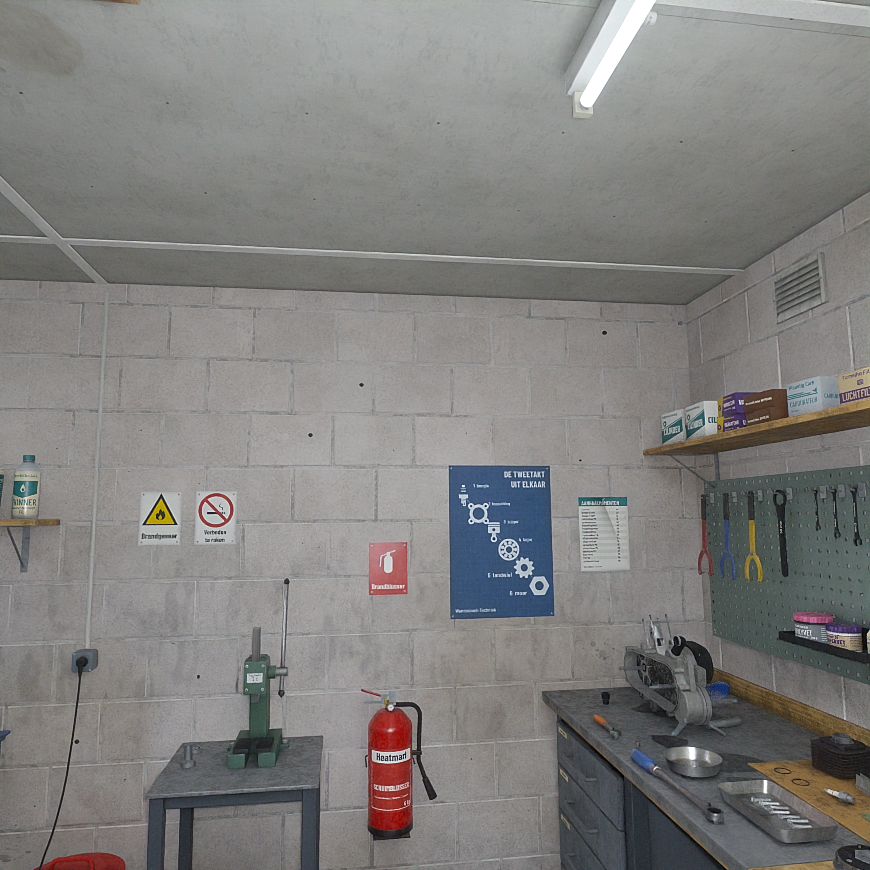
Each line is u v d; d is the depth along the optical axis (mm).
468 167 1689
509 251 2229
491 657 2519
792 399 1879
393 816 2225
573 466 2667
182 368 2495
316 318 2592
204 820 2308
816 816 1387
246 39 1228
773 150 1620
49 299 2459
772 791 1528
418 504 2554
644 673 2269
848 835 1358
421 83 1359
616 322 2769
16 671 2283
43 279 2444
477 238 2122
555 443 2664
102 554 2371
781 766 1726
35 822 2231
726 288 2524
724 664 2516
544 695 2487
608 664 2577
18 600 2313
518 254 2255
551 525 2613
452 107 1440
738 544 2434
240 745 2114
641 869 1826
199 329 2523
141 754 2304
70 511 2375
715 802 1524
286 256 2255
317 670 2423
